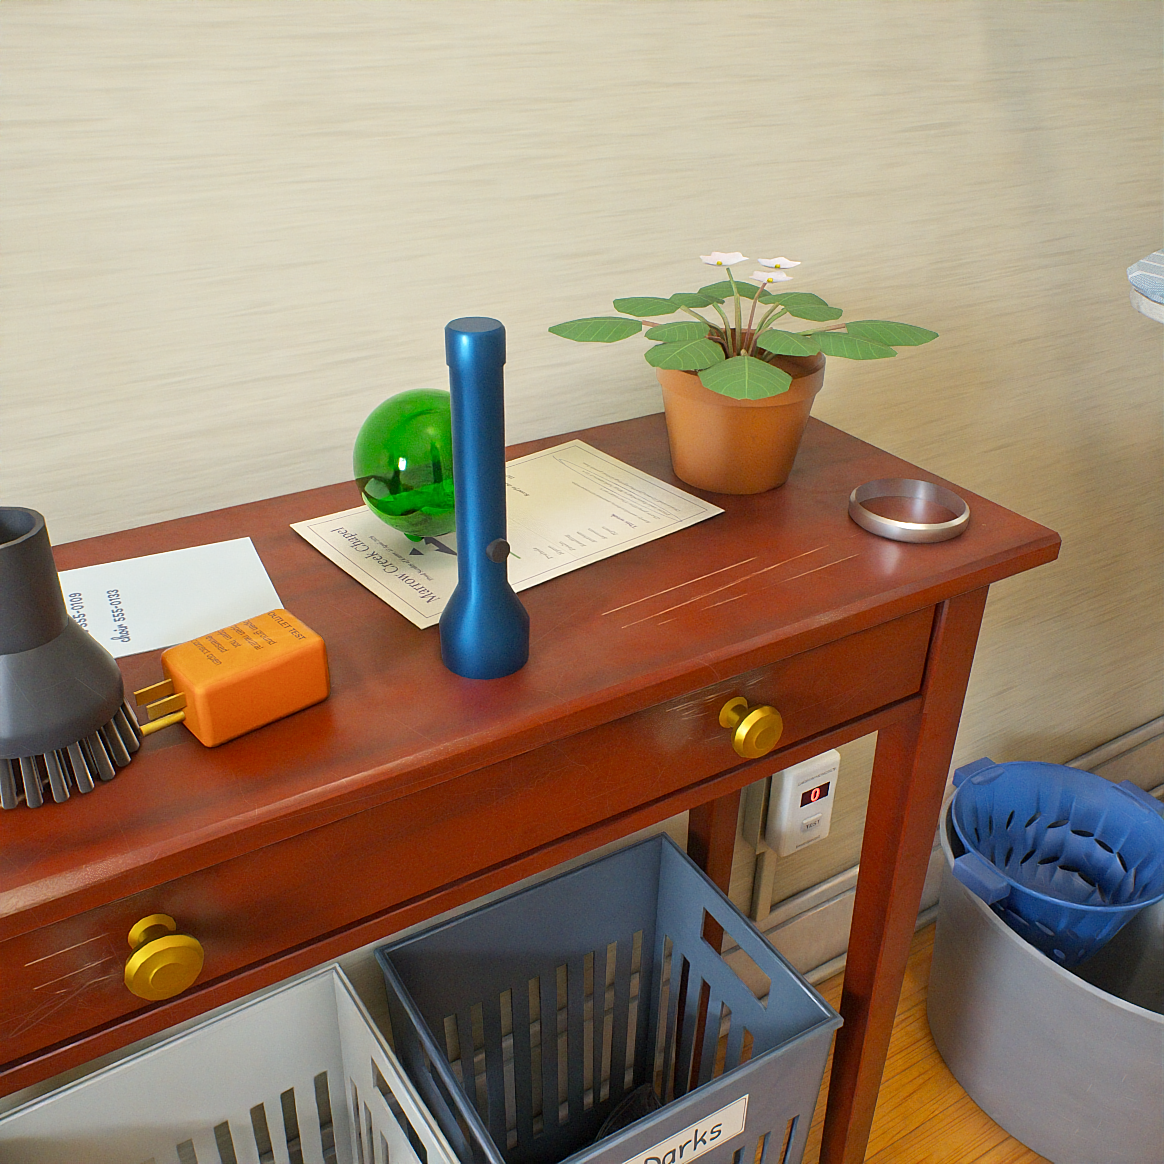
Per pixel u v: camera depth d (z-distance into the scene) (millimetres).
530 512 682
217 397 696
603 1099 1212
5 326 618
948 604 681
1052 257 1052
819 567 630
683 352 641
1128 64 994
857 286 938
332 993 871
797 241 884
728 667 559
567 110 736
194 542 647
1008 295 1042
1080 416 1185
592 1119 1116
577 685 528
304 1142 919
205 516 676
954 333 1026
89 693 450
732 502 701
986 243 997
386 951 880
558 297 792
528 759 554
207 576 611
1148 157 1062
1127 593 1400
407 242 717
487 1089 1015
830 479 733
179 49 604
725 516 684
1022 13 904
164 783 464
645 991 1074
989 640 1279
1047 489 1211
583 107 741
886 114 876
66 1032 479
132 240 633
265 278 680
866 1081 909
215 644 492
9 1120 752
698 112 788
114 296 640
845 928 1357
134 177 619
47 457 659
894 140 891
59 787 449
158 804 452
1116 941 1295
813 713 662
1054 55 942
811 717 663
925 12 853
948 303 1004
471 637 521
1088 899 1248
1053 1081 1110
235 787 462
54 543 682
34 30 567
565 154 748
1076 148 1005
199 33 606
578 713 518
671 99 772
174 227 641
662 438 790
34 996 463
